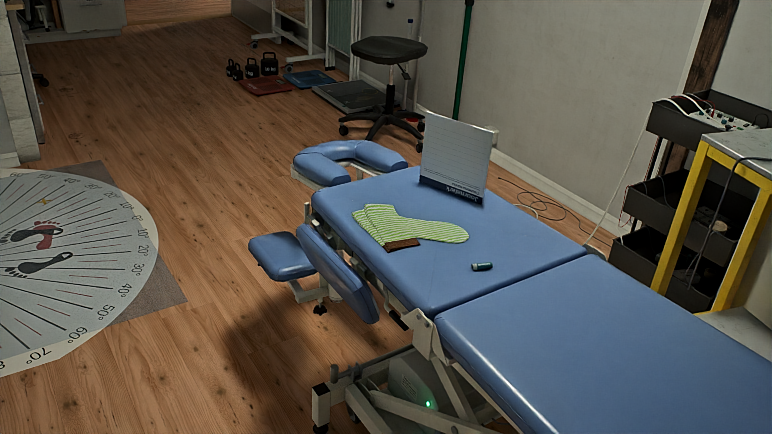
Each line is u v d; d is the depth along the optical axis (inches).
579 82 117.52
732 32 92.32
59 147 133.92
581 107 118.50
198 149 137.26
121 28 201.58
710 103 96.60
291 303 94.78
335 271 61.66
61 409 75.33
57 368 80.83
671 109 87.33
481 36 136.47
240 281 98.57
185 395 78.35
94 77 170.72
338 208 64.96
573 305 53.61
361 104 161.09
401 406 66.58
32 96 129.29
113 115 149.94
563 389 45.22
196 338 87.10
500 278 56.29
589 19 112.42
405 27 158.57
